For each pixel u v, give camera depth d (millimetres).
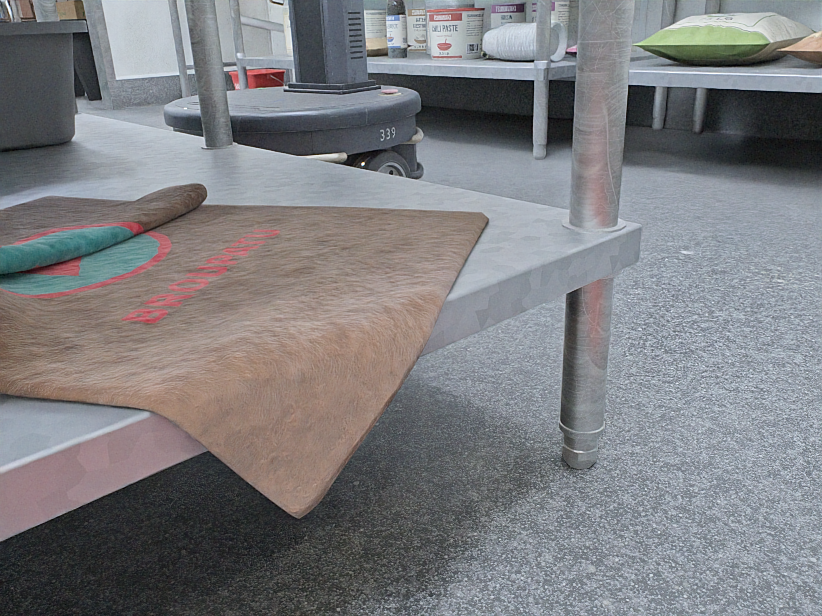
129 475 347
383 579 568
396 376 424
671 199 1643
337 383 403
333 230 604
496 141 2464
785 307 1043
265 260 535
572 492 662
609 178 582
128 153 1044
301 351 394
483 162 2128
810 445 719
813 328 973
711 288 1122
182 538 622
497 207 683
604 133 568
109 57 3699
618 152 578
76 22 1077
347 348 408
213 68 1018
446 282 482
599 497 654
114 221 598
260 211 673
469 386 856
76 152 1068
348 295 461
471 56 2518
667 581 556
